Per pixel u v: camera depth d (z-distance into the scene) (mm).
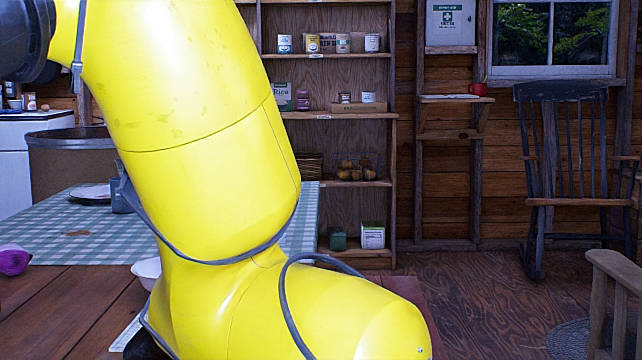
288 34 4078
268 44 4332
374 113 4085
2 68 418
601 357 2202
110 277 1461
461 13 4325
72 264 1554
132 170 468
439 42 4353
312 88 4371
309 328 495
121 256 1614
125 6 412
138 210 497
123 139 453
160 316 584
